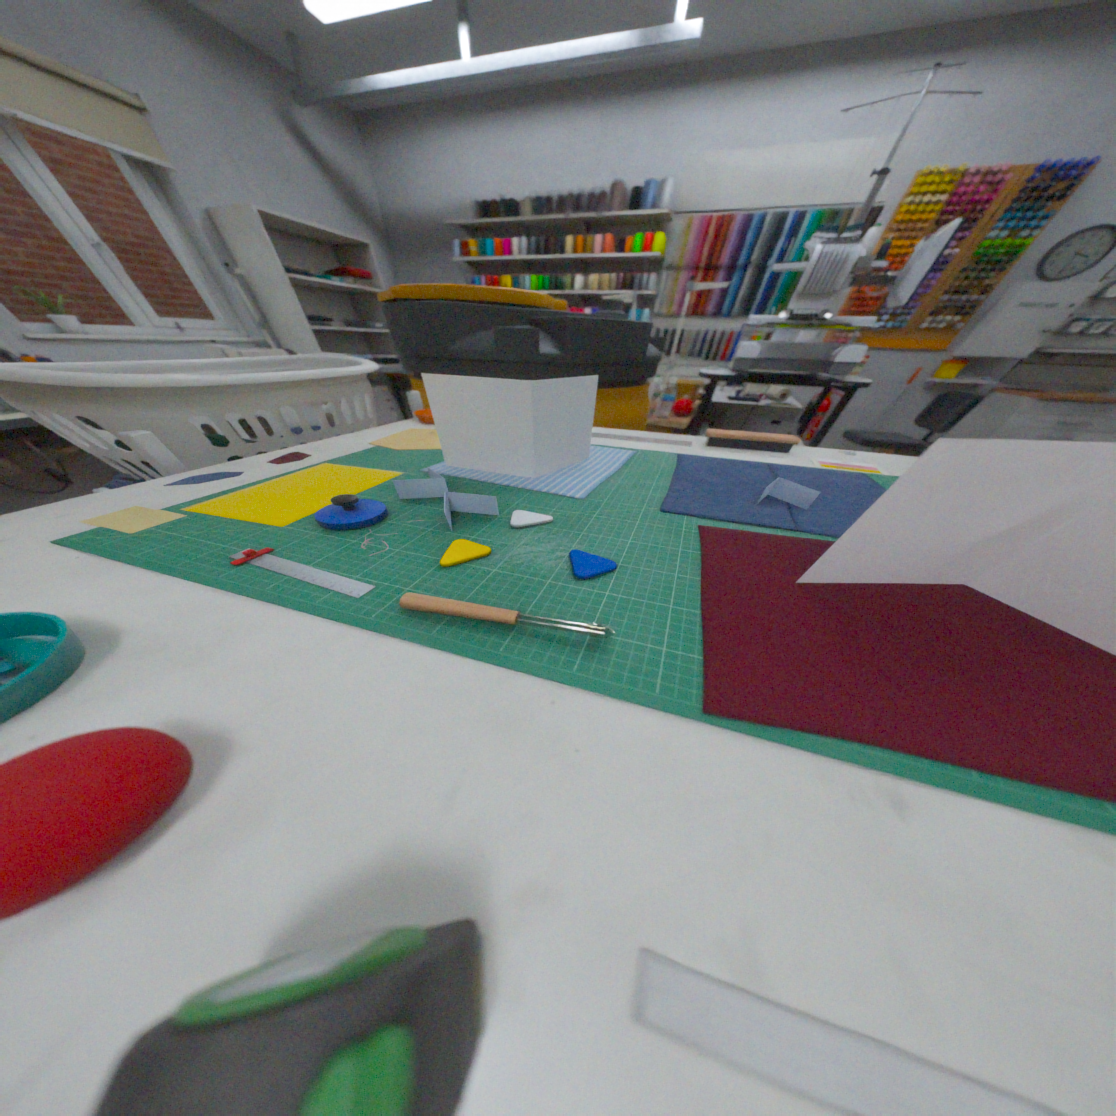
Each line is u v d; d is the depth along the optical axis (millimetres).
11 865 99
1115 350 2108
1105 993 104
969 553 252
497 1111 85
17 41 1294
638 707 182
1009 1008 101
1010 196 1857
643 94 1962
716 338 2702
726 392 2542
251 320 2205
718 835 135
